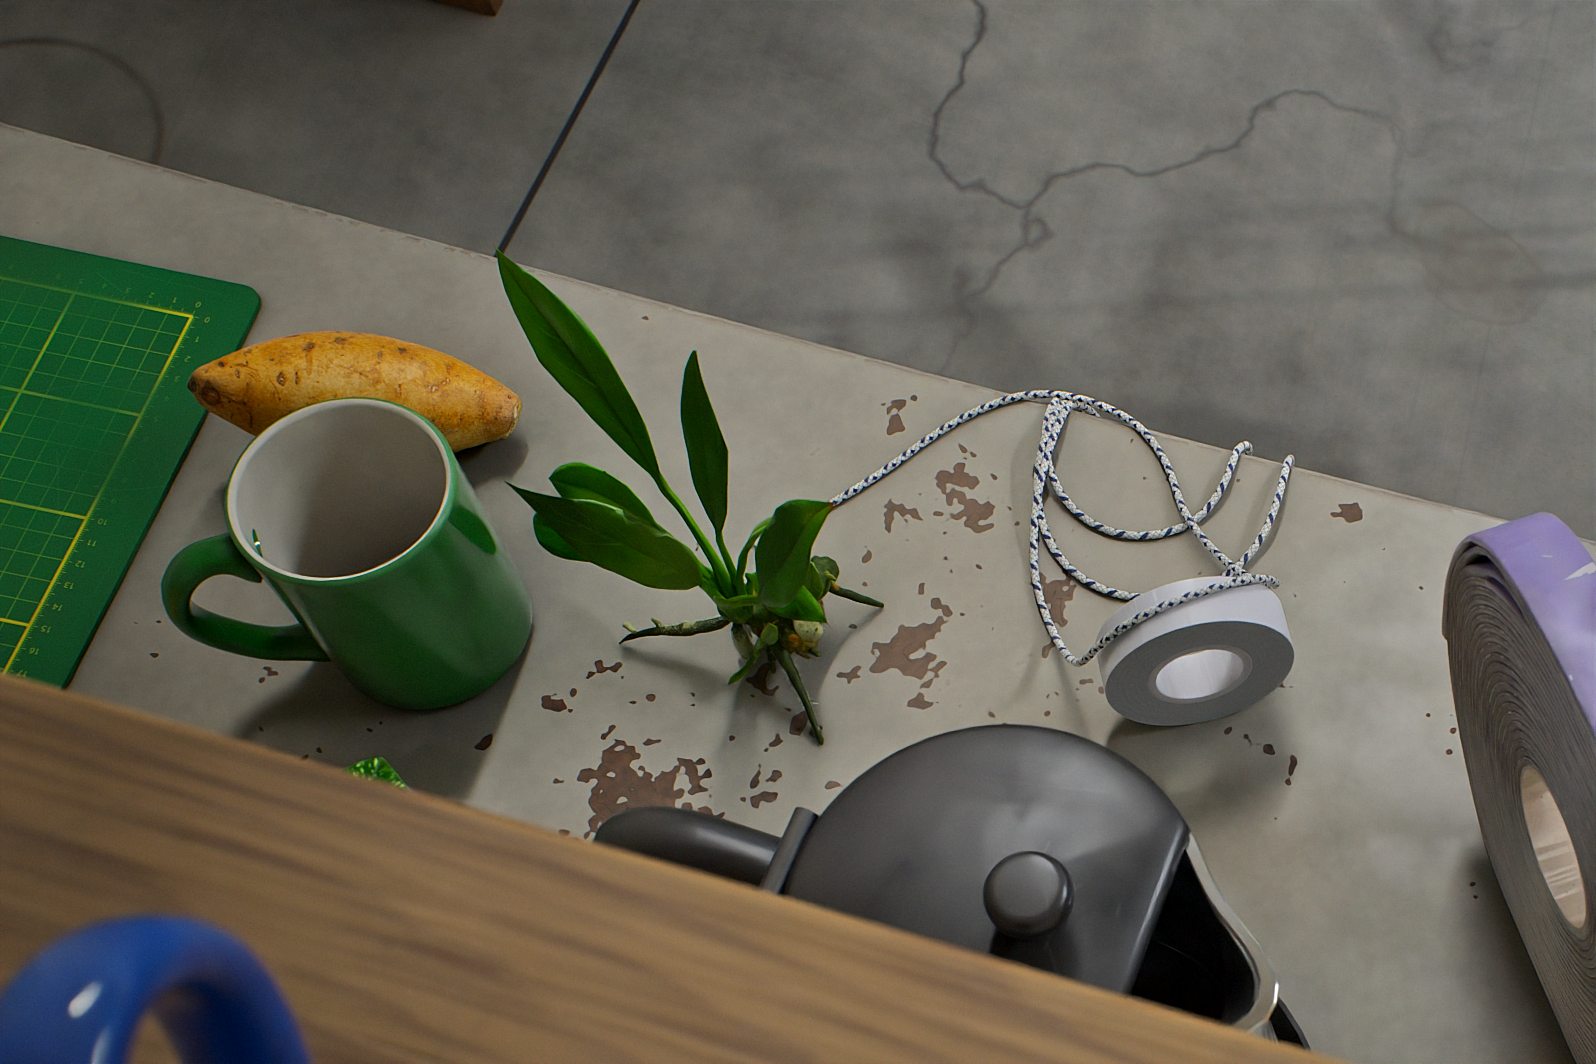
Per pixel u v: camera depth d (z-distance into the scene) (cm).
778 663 94.7
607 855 35.2
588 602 96.2
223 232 104.7
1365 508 96.5
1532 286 212.1
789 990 34.2
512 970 34.5
